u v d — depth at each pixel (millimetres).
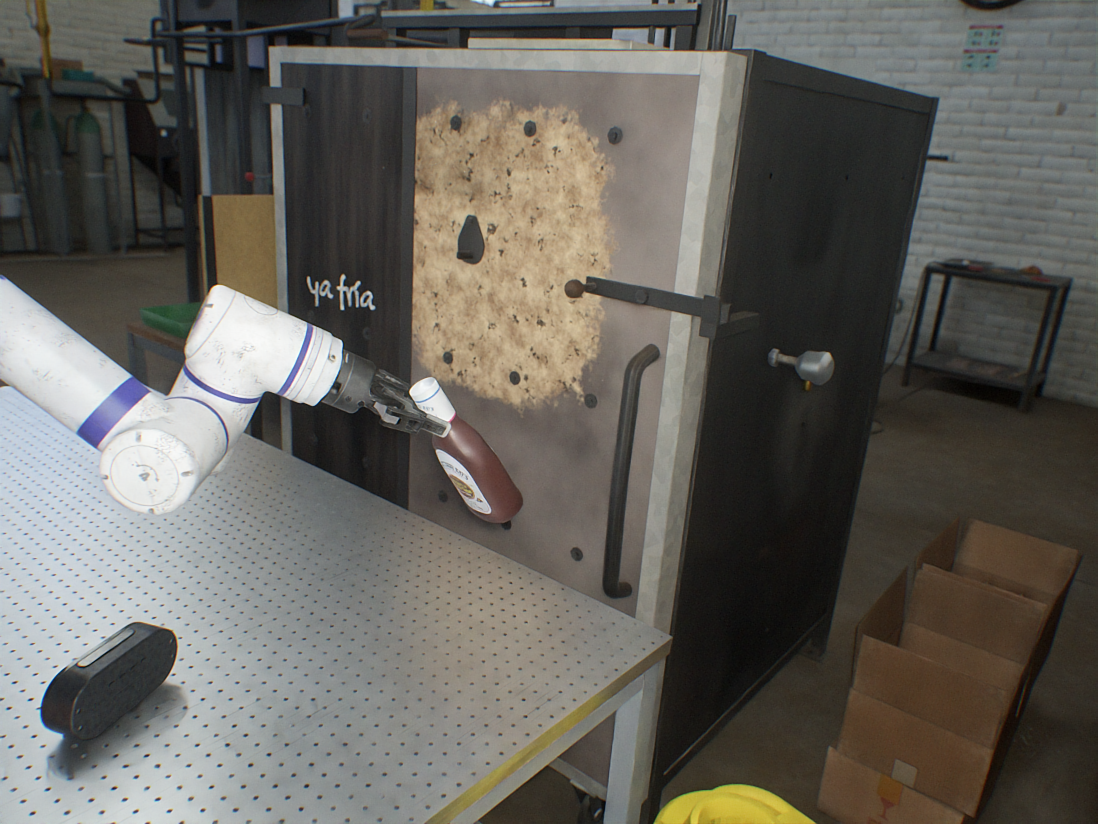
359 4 9572
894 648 1889
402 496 2129
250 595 1388
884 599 2105
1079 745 2440
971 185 6133
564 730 1168
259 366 1046
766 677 2367
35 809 947
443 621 1357
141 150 8913
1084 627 3070
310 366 1066
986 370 5948
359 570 1489
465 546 1603
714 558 1870
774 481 2037
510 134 1684
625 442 1569
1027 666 1911
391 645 1285
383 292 2017
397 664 1242
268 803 977
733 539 1928
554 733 1149
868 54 6378
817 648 2797
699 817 1436
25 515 1593
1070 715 2570
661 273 1536
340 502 1744
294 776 1026
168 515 1634
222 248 2419
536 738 1114
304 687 1177
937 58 6104
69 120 8624
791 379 1954
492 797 1088
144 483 923
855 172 1932
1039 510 4081
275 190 2190
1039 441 5107
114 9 8688
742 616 2103
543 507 1839
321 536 1598
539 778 2152
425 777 1033
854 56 6447
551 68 1588
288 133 2113
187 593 1380
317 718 1119
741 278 1621
